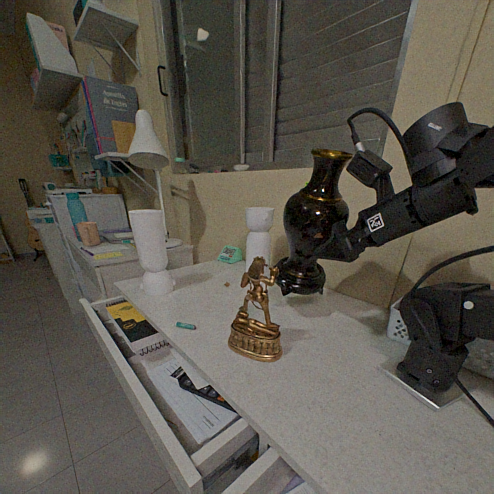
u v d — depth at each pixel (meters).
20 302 2.277
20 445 1.038
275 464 0.287
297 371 0.368
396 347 0.424
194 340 0.440
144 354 0.539
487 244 0.408
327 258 0.393
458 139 0.249
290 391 0.333
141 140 0.738
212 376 0.358
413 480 0.233
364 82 0.563
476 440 0.270
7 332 1.820
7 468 0.954
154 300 0.590
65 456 0.997
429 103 0.409
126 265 0.954
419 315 0.301
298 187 0.645
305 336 0.453
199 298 0.601
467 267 0.436
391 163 0.474
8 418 1.156
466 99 0.376
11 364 1.500
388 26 0.500
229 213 0.893
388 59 0.521
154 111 1.093
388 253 0.527
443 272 0.464
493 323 0.247
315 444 0.265
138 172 1.399
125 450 1.020
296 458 0.251
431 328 0.290
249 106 0.791
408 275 0.511
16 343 1.696
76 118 1.934
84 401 1.249
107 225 1.692
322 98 0.645
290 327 0.481
